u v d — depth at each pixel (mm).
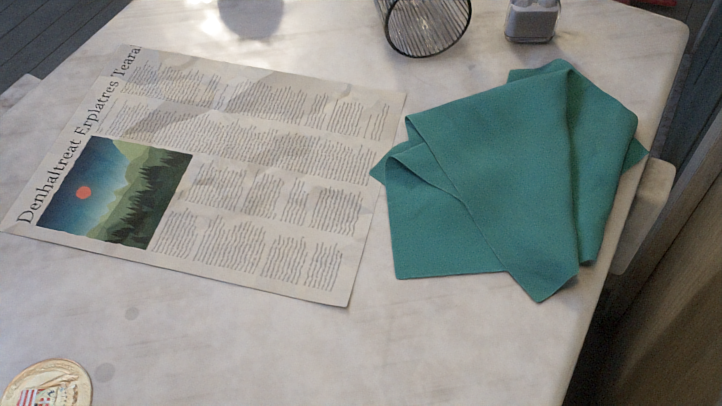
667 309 942
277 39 654
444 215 524
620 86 616
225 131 582
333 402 442
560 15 675
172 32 660
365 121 589
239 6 683
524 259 500
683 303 861
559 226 505
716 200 918
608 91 612
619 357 1172
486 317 479
